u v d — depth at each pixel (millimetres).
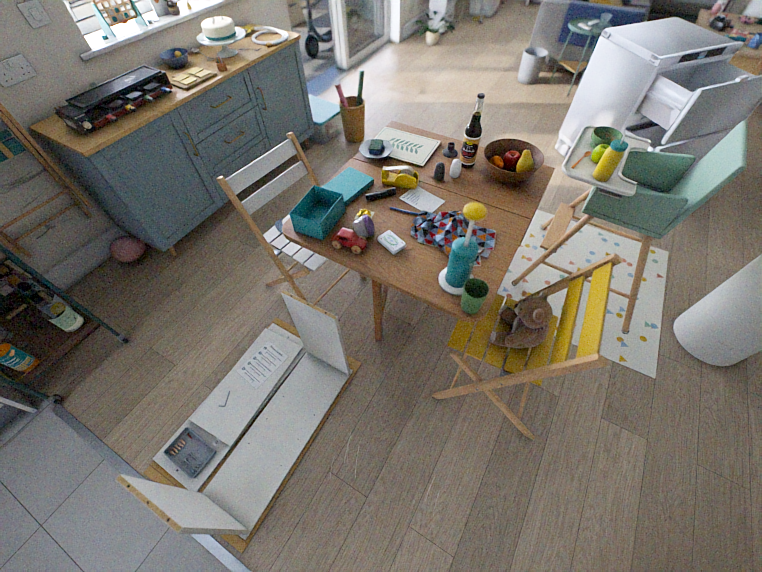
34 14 1511
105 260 2189
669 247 2191
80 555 1320
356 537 1341
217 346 1829
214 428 1550
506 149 1463
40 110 1660
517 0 5004
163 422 1605
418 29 4393
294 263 2039
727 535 1329
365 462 1495
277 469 1464
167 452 1500
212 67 1981
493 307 1404
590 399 1639
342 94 2596
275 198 2521
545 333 1202
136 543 1340
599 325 983
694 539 1323
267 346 1782
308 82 3588
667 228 1457
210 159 2076
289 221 1303
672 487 1424
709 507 1382
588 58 3257
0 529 1372
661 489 1421
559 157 2766
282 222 1711
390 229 1270
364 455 1511
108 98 1586
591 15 3085
